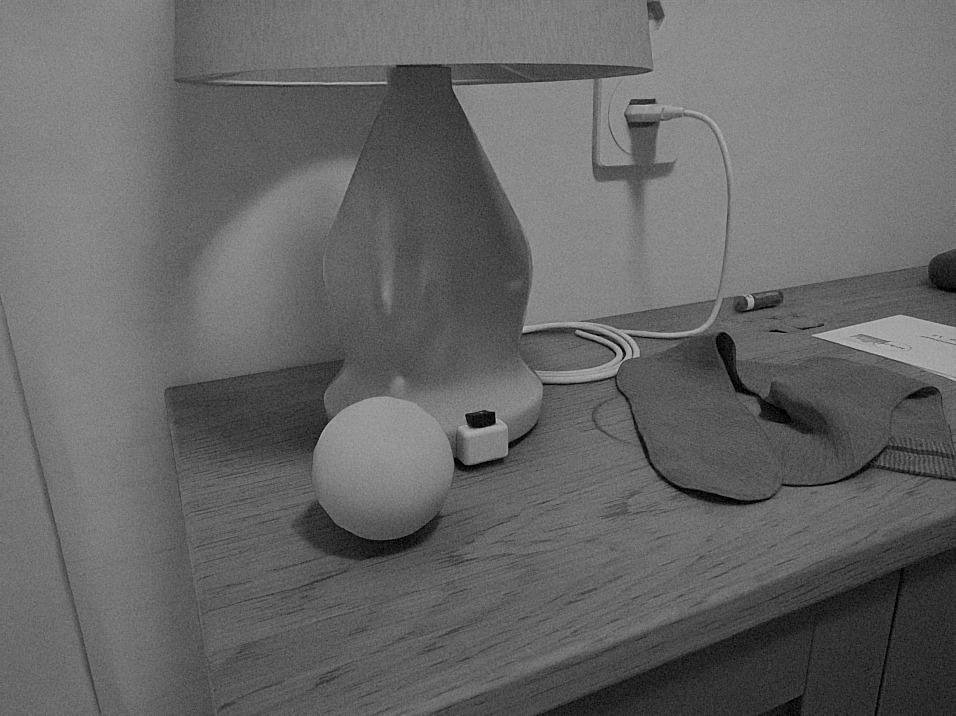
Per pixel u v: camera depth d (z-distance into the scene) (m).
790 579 0.294
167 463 0.530
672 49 0.604
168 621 0.565
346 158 0.524
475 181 0.371
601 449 0.400
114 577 0.537
